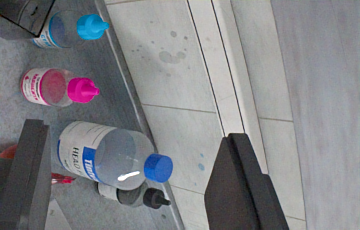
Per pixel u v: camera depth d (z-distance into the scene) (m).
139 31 0.499
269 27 0.371
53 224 0.545
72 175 0.573
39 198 0.105
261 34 0.381
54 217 0.545
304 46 0.120
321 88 0.123
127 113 0.584
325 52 0.116
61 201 0.562
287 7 0.118
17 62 0.506
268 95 0.411
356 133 0.121
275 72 0.391
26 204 0.091
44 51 0.532
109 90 0.586
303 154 0.141
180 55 0.472
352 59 0.110
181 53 0.469
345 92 0.117
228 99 0.420
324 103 0.124
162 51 0.489
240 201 0.099
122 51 0.542
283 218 0.100
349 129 0.122
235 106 0.418
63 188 0.564
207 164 0.536
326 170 0.136
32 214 0.093
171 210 0.637
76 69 0.569
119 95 0.575
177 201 0.633
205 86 0.469
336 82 0.118
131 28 0.507
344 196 0.135
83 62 0.577
